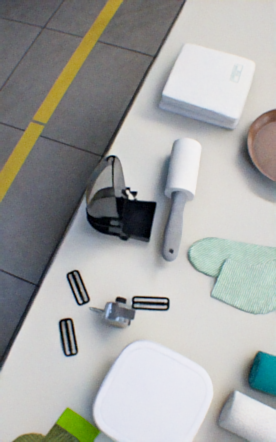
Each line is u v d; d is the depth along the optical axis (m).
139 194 0.800
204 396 0.604
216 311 0.718
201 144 0.837
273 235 0.765
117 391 0.609
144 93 0.885
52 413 0.663
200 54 0.855
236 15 0.968
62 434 0.641
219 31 0.948
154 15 2.189
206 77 0.834
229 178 0.808
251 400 0.630
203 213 0.783
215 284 0.735
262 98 0.876
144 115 0.864
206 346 0.697
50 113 1.965
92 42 2.124
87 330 0.711
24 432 0.652
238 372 0.680
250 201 0.790
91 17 2.194
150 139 0.843
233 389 0.671
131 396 0.605
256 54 0.921
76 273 0.747
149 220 0.777
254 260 0.743
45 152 1.888
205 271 0.738
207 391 0.606
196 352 0.694
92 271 0.748
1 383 0.681
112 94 1.997
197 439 0.644
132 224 0.775
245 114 0.861
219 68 0.841
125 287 0.736
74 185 1.825
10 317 1.625
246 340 0.699
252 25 0.955
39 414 0.662
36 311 0.724
